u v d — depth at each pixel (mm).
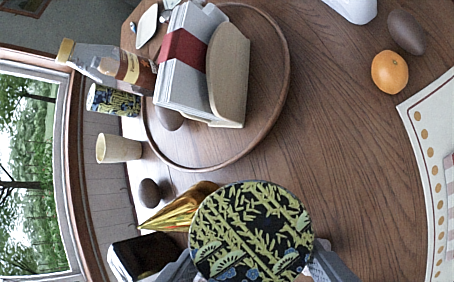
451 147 92
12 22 607
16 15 630
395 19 121
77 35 1188
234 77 236
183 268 89
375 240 163
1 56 590
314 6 240
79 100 1077
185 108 199
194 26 190
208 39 213
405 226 135
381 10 161
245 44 257
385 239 153
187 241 369
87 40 1273
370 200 181
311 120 247
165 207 269
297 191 250
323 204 224
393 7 143
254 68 267
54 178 858
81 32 1232
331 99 230
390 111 172
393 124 169
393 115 169
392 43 160
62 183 894
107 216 931
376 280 140
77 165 913
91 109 416
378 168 180
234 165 319
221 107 217
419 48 109
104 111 447
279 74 242
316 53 244
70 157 892
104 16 1540
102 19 1503
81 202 844
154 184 411
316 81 244
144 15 588
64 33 1070
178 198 294
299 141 256
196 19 191
